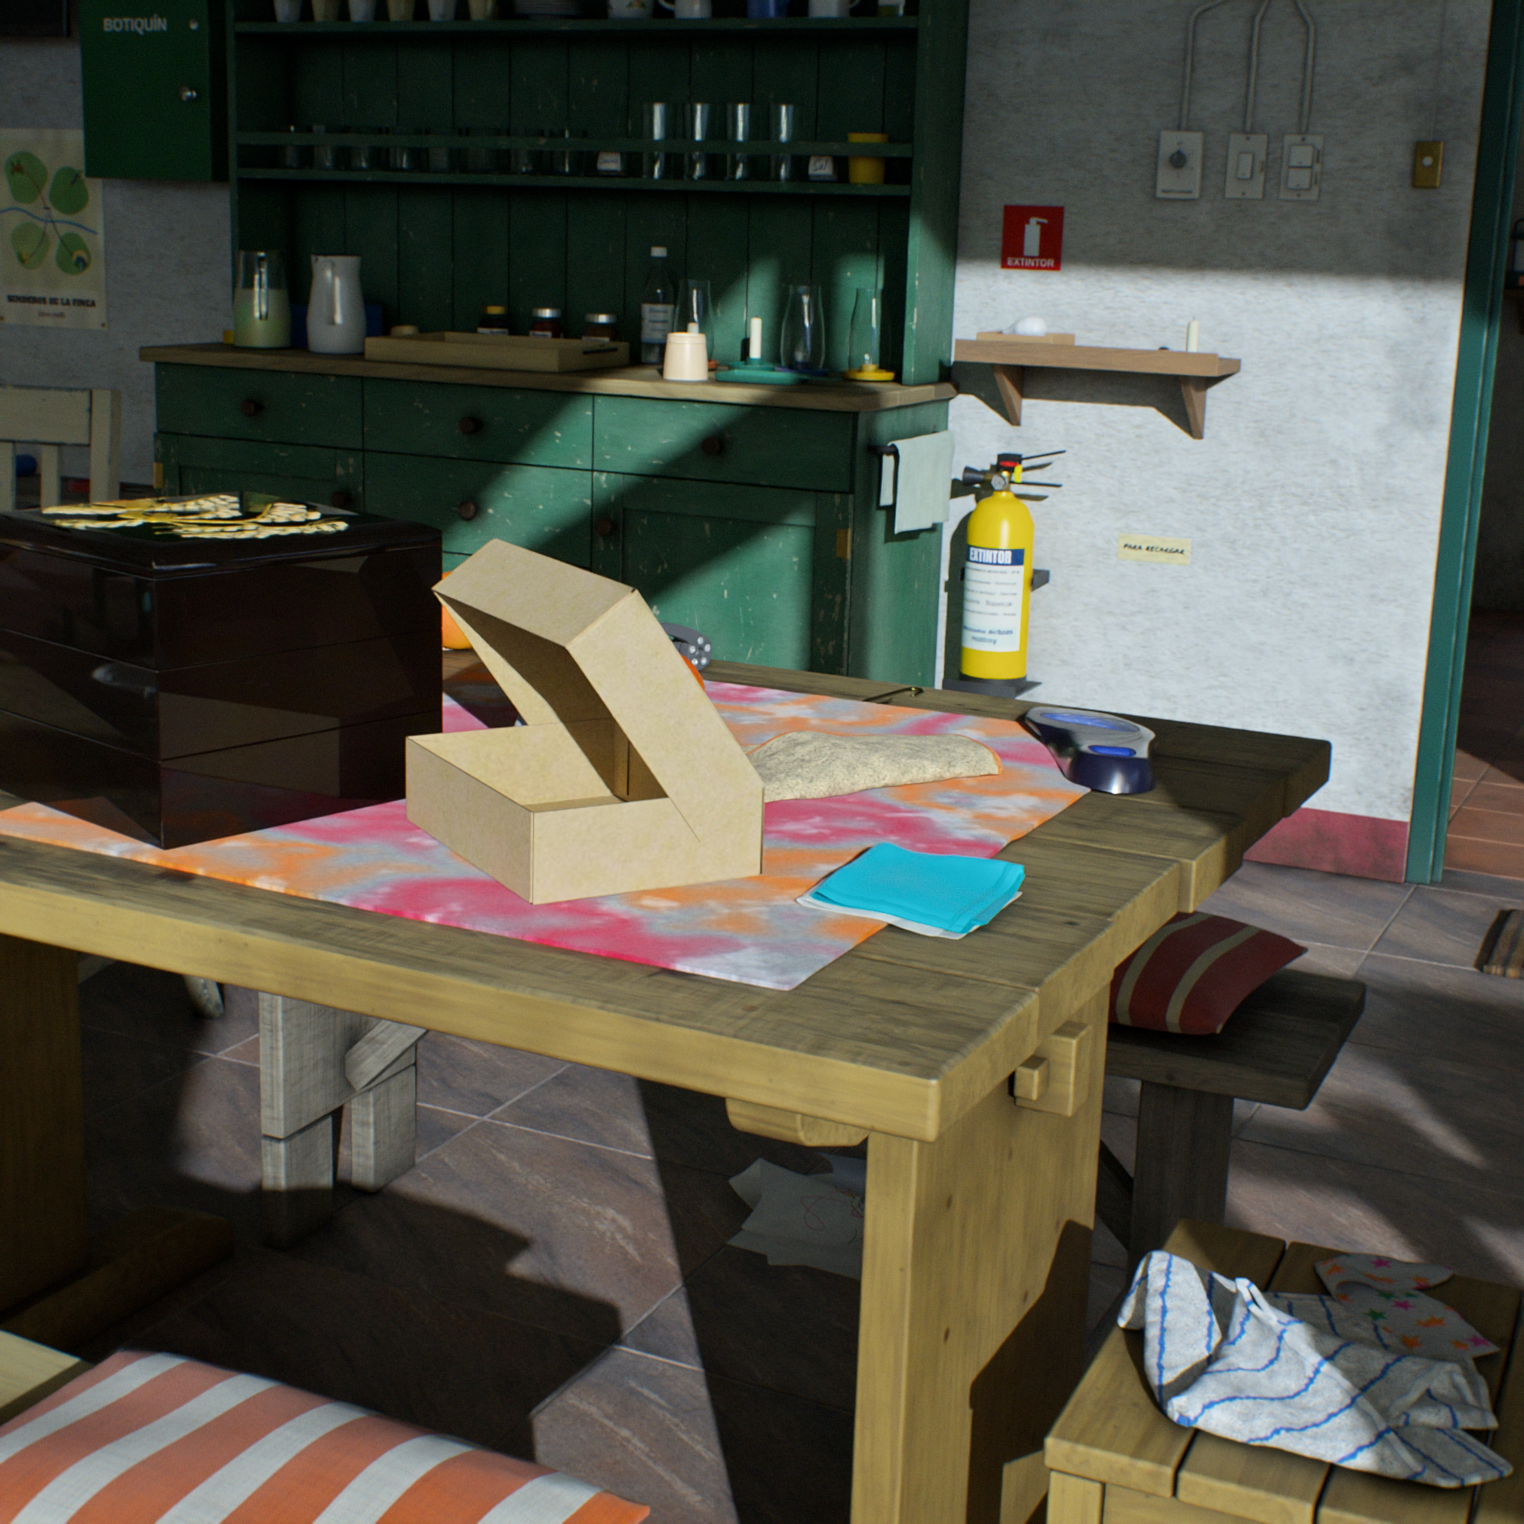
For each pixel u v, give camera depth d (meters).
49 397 3.112
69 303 5.359
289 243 5.019
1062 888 1.487
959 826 1.604
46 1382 1.450
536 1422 2.268
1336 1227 2.763
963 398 4.416
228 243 5.123
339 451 4.523
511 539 4.383
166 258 5.209
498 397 4.334
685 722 1.425
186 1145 2.899
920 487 4.203
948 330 4.372
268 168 4.921
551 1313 2.491
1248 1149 2.987
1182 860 1.566
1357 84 3.979
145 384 5.307
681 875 1.450
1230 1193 2.851
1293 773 1.822
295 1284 2.539
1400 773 4.179
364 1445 1.243
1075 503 4.356
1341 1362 1.465
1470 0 3.871
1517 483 7.183
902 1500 1.522
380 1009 1.317
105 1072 3.129
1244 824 1.674
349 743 1.584
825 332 4.504
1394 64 3.946
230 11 4.757
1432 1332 1.550
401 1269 2.583
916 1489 1.545
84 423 3.107
